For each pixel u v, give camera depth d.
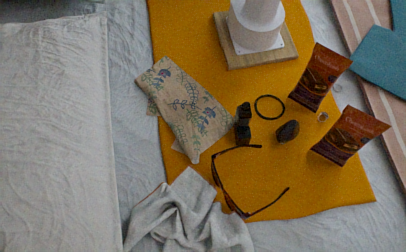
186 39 0.906
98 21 0.832
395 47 0.869
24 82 0.664
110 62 0.872
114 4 0.962
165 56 0.875
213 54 0.886
